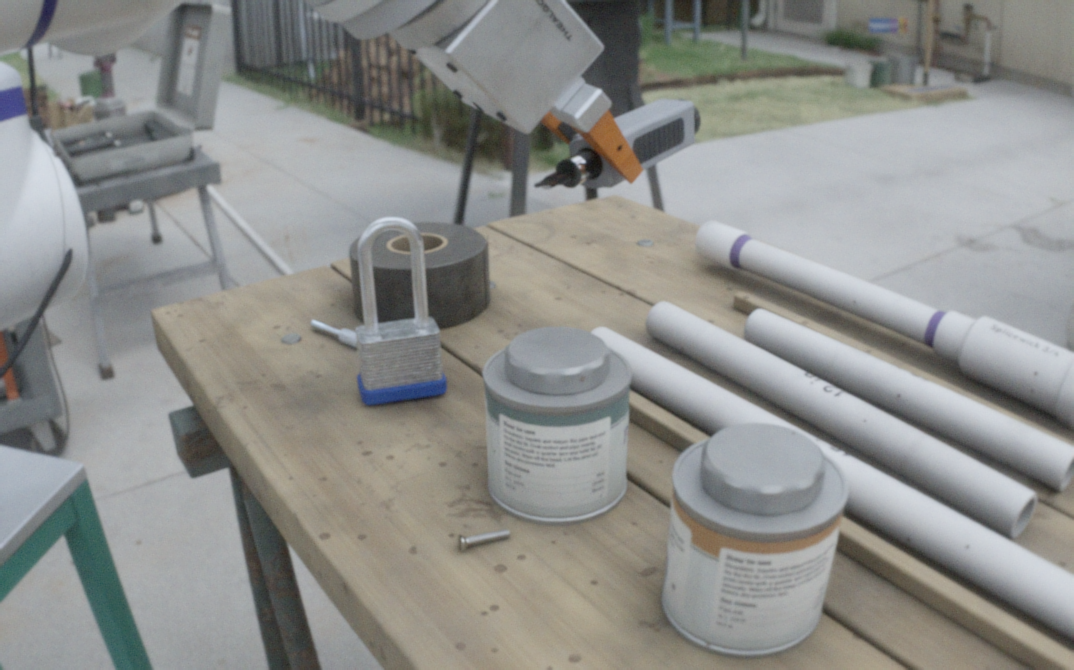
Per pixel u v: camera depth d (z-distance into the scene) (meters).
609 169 0.487
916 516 0.417
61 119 2.671
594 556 0.438
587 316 0.694
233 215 3.373
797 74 6.889
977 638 0.364
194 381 0.618
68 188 0.696
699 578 0.364
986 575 0.382
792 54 7.342
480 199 3.544
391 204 3.512
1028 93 6.281
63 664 1.298
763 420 0.501
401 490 0.491
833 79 6.266
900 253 2.970
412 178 3.842
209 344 0.659
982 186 3.763
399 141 4.471
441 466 0.512
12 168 0.649
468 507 0.476
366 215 3.395
